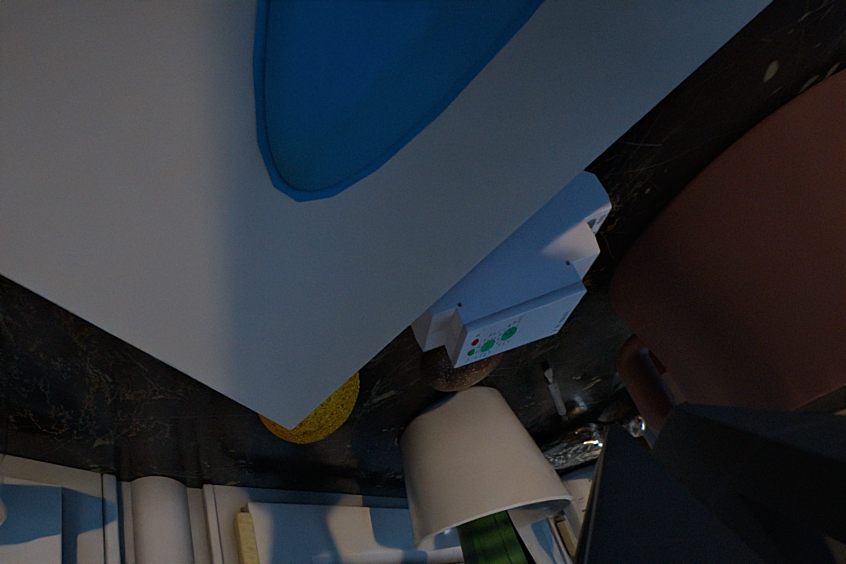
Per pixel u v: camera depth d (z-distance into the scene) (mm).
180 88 52
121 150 57
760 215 119
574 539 670
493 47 54
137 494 270
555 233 117
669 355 155
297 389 123
